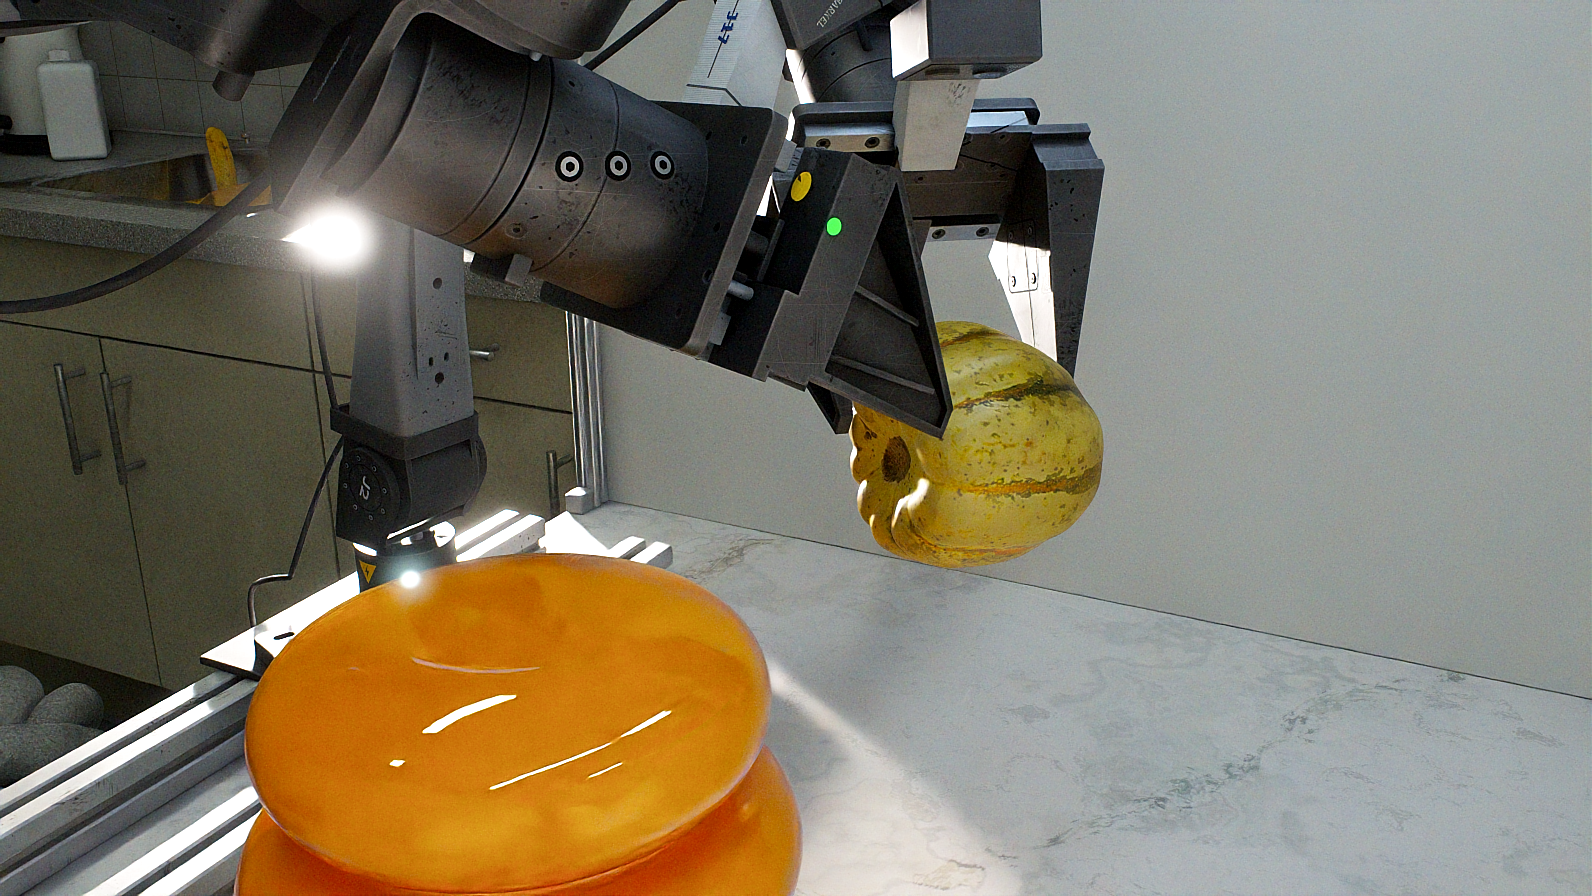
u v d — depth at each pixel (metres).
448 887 0.424
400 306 0.838
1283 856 0.799
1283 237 0.955
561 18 0.362
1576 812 0.838
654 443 1.247
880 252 0.447
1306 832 0.820
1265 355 0.984
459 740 0.428
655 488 1.262
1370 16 0.891
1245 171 0.953
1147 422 1.037
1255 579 1.036
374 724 0.436
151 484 2.128
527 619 0.487
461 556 1.082
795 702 0.957
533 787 0.419
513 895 0.446
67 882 0.785
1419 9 0.878
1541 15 0.850
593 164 0.398
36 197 2.090
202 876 0.726
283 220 1.926
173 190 2.432
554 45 0.371
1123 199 0.995
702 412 1.214
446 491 0.901
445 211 0.390
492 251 0.409
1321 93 0.917
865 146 0.564
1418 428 0.953
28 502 2.270
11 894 0.768
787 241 0.419
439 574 0.526
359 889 0.453
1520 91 0.867
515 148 0.385
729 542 1.202
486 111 0.378
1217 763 0.886
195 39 0.371
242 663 0.917
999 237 0.607
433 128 0.372
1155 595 1.076
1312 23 0.907
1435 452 0.953
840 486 1.173
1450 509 0.960
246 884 0.474
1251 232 0.963
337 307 1.858
